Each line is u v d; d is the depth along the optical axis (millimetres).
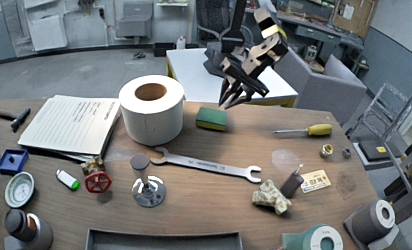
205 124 513
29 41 2530
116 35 2784
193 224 331
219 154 459
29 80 2180
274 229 329
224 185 399
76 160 398
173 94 437
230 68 412
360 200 371
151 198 357
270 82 797
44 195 315
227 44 752
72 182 346
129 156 429
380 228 237
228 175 418
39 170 356
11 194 280
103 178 377
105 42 2846
